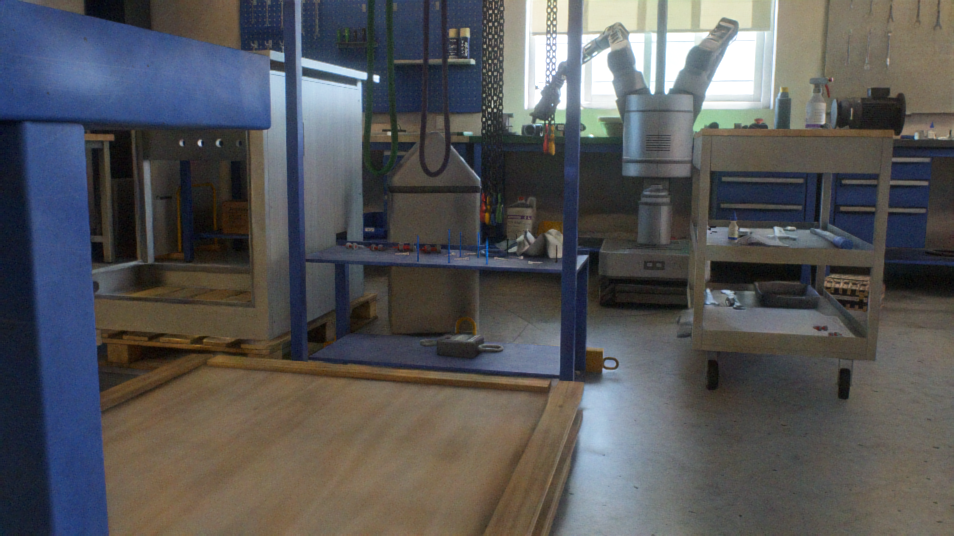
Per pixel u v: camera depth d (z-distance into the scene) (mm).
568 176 2327
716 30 4320
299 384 2275
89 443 394
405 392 2210
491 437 1874
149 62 427
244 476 1640
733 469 2026
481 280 4853
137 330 2939
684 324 2690
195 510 1484
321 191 3190
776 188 4552
